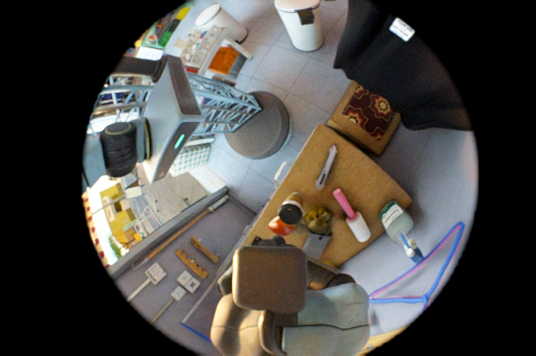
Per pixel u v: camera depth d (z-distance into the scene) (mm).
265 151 1000
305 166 381
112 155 133
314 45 757
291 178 406
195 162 1371
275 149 1026
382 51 139
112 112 1064
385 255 291
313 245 433
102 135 91
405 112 315
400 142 517
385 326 84
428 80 100
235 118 956
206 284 666
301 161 380
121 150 157
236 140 1040
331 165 346
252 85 1129
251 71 1076
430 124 215
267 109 889
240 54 916
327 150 348
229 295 62
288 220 331
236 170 1501
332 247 447
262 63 1018
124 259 306
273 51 941
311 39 665
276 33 840
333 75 896
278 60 970
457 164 132
